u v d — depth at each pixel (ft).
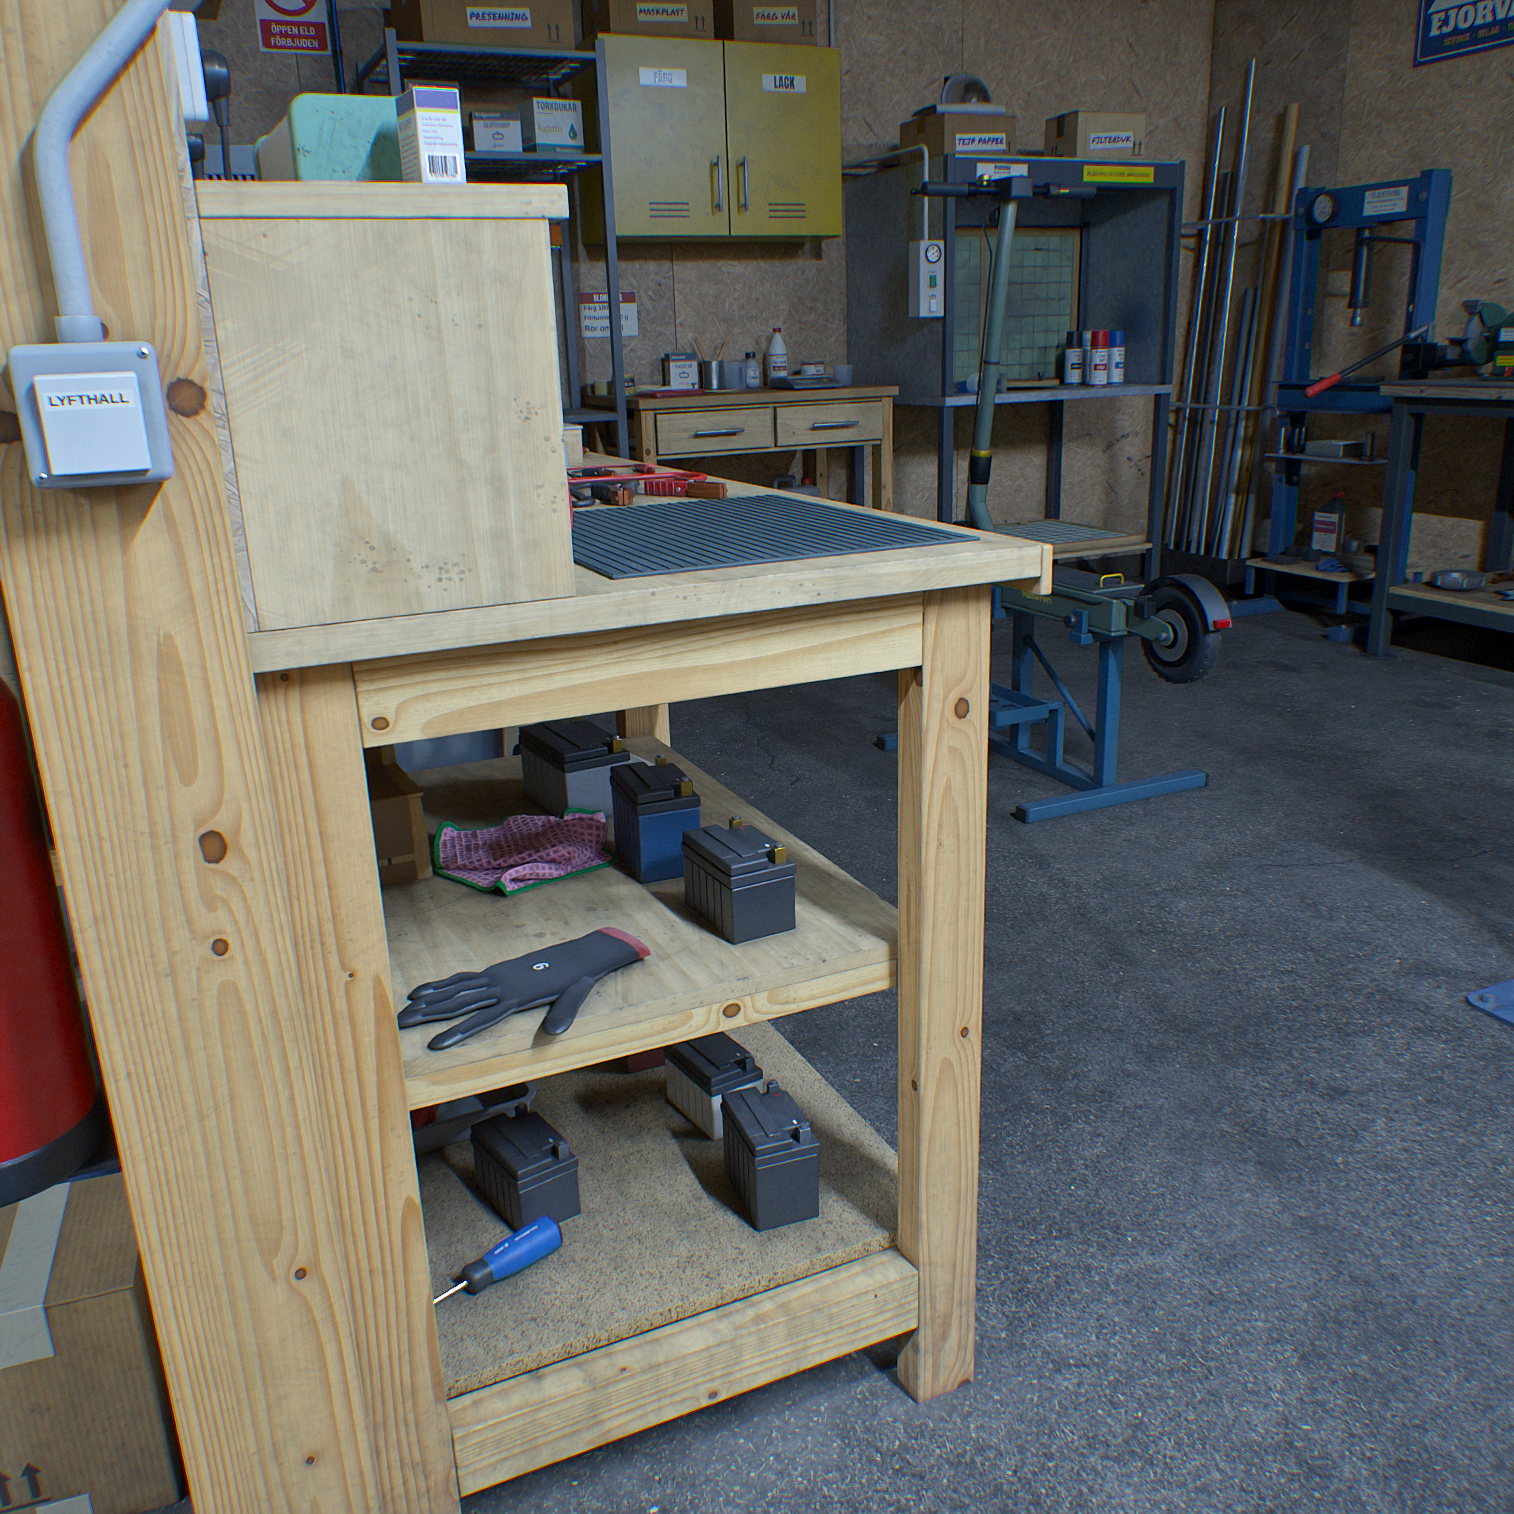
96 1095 3.332
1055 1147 5.970
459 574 3.049
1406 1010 7.039
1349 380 14.966
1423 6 14.733
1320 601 16.082
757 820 5.262
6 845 2.976
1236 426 17.834
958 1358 4.581
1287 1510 4.103
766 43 14.190
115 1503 4.191
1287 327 15.810
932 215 14.385
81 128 2.272
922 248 14.147
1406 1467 4.240
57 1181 3.180
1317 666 14.049
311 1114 2.923
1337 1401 4.511
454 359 2.920
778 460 16.552
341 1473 3.198
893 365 15.593
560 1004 3.762
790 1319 4.209
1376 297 15.907
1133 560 19.316
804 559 3.596
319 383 2.818
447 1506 3.843
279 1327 3.027
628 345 15.382
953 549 3.677
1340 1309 4.931
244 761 2.665
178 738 2.601
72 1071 3.207
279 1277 2.994
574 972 3.922
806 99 14.532
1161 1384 4.612
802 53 14.379
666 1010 3.884
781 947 4.163
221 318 2.707
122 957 2.665
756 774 11.196
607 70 13.585
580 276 14.947
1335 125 16.050
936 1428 4.460
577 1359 4.058
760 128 14.404
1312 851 9.182
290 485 2.847
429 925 4.407
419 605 3.030
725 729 12.511
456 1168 4.925
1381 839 9.351
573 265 14.883
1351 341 16.330
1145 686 13.500
